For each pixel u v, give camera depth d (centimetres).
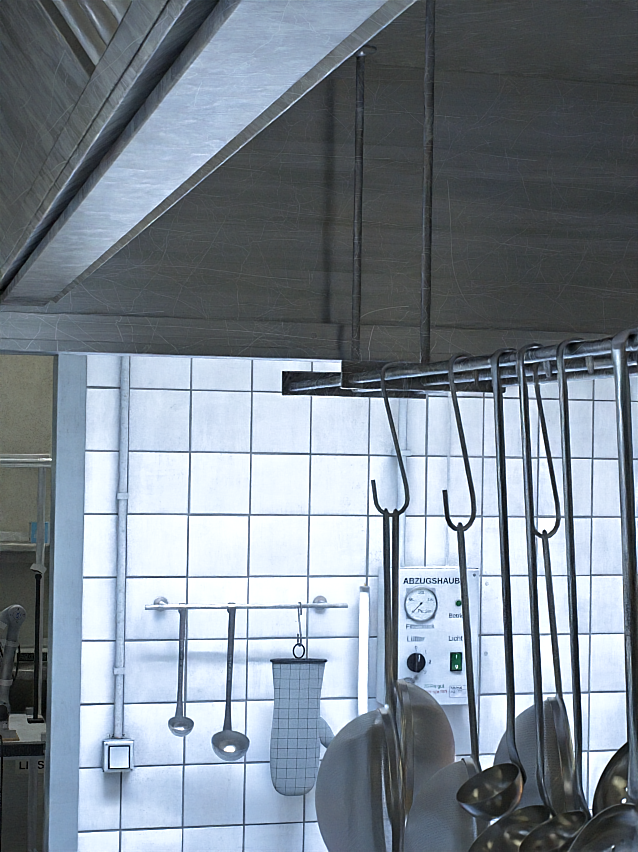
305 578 398.9
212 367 393.4
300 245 227.7
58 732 382.4
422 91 232.6
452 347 229.2
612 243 240.0
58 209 137.6
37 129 118.7
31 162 129.1
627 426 117.1
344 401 401.9
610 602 419.9
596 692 418.8
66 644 383.0
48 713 387.6
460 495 409.6
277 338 222.6
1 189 151.6
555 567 416.0
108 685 386.2
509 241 235.8
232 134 94.9
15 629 591.8
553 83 237.8
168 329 218.7
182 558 391.1
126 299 221.3
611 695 419.7
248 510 395.4
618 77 236.5
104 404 386.6
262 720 395.8
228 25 70.2
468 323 234.1
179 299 223.2
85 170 117.2
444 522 408.3
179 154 101.7
